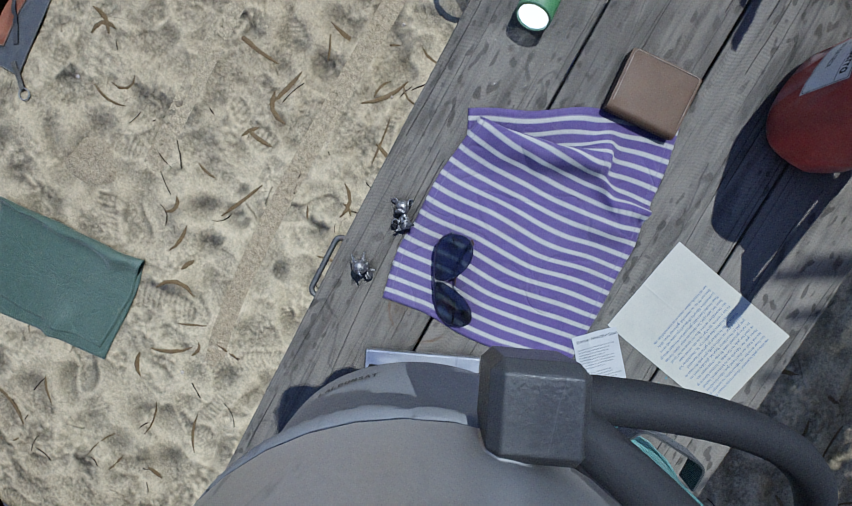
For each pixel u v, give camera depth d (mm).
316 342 540
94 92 1238
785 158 500
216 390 1348
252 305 1314
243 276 1299
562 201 514
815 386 1336
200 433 1366
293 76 1231
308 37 1218
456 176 512
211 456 1374
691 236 521
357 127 1245
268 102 1239
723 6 489
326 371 544
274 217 1276
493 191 515
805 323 534
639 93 483
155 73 1228
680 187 514
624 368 542
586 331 535
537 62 497
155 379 1343
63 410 1357
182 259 1297
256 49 1219
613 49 495
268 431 555
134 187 1269
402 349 540
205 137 1252
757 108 502
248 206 1278
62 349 1333
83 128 1248
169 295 1313
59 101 1242
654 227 520
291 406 550
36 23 1207
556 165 490
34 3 1200
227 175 1266
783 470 50
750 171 511
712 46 494
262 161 1259
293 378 546
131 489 1388
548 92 501
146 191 1270
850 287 1280
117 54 1224
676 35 493
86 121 1246
